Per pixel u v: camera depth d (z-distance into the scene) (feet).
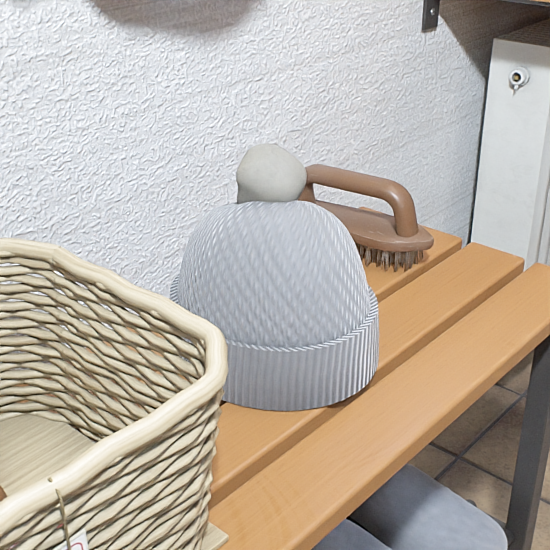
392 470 1.922
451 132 3.718
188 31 2.385
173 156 2.492
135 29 2.243
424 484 2.968
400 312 2.469
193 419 1.376
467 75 3.668
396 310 2.479
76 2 2.082
